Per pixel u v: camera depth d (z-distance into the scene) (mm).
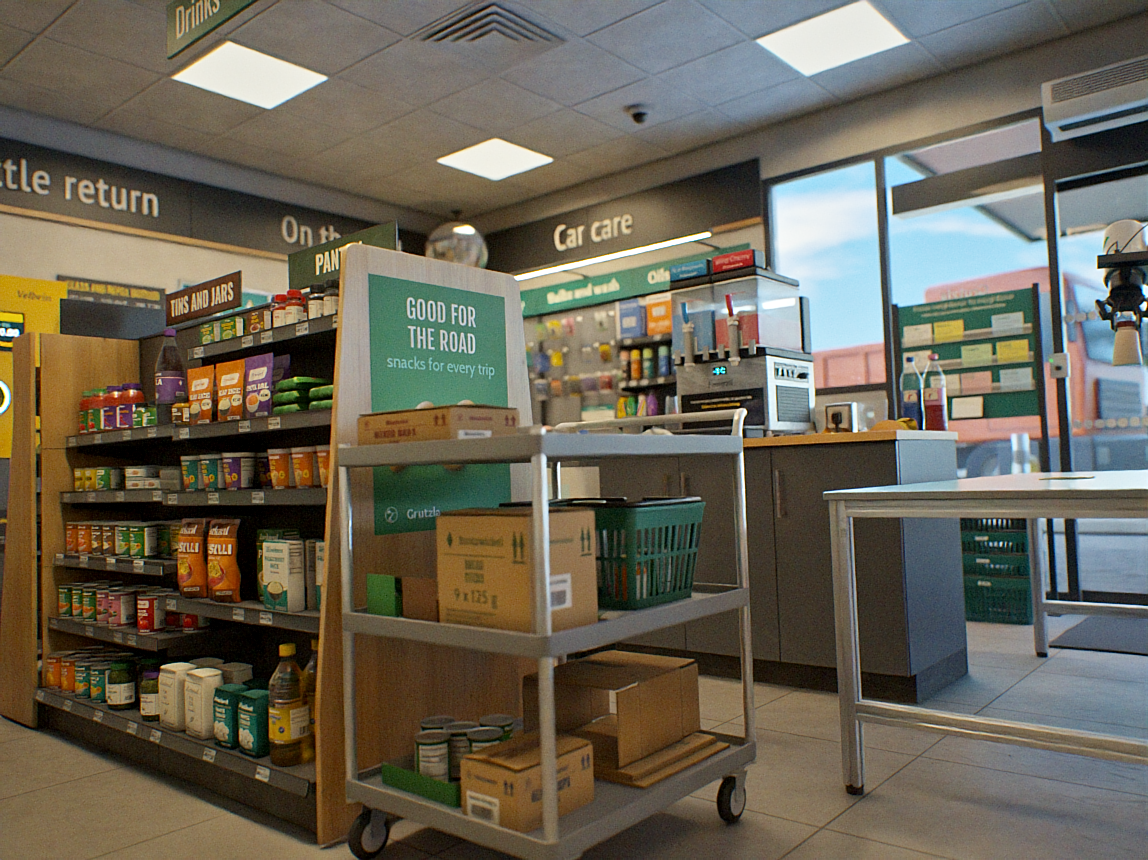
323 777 1968
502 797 1651
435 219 7331
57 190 5130
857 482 3028
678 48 4571
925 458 3143
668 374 5780
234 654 2889
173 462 3173
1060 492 1886
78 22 4108
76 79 4679
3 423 4184
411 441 1824
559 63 4692
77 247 5211
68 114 5113
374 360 2138
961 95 4911
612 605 1967
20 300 4269
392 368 2177
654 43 4508
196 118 5232
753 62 4761
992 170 4860
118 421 2971
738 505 2089
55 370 3134
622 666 2110
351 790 1890
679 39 4476
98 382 3241
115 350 3293
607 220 6450
